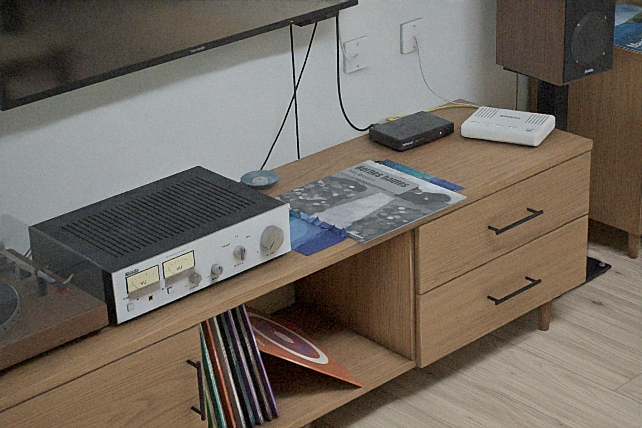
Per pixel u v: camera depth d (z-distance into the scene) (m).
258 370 2.972
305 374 3.190
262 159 3.416
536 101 4.011
